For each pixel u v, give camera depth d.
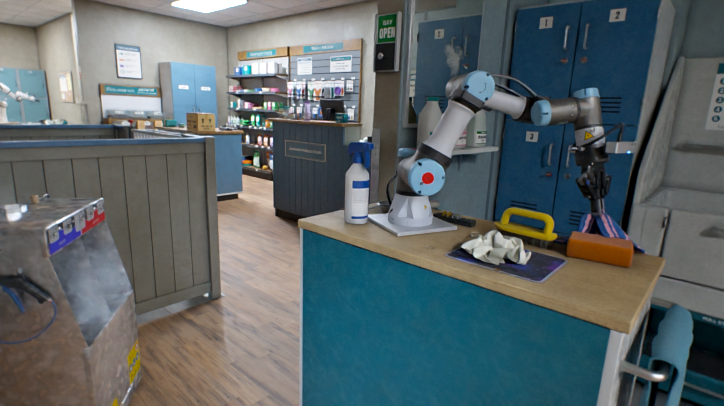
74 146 1.938
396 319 0.987
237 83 7.969
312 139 4.099
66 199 1.599
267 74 6.779
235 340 2.179
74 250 1.468
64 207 1.480
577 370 0.722
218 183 5.255
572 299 0.733
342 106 4.223
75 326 1.312
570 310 0.719
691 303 1.738
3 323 1.262
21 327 1.276
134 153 2.140
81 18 6.212
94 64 6.436
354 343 1.098
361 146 1.115
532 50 2.050
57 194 1.927
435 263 0.894
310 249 1.166
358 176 1.129
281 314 2.475
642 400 0.751
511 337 0.796
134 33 6.778
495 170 2.242
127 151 2.113
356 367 1.106
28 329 1.282
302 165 4.257
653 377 0.681
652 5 1.713
